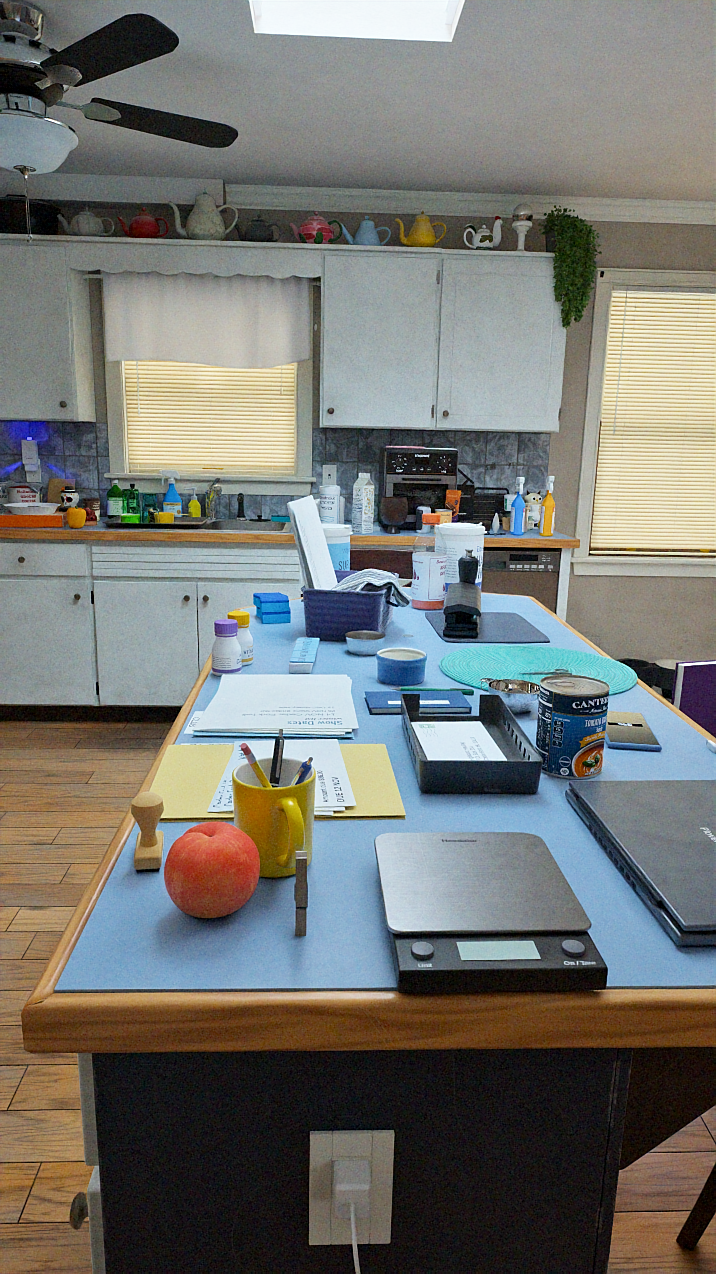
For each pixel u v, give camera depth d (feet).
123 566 12.245
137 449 13.889
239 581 12.420
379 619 5.705
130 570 12.250
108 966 2.207
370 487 12.324
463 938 2.224
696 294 13.926
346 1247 2.389
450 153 11.194
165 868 2.403
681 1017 2.132
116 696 12.699
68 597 12.308
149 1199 2.321
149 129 8.609
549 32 7.825
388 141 10.795
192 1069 2.226
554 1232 2.406
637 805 3.084
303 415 13.760
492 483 14.174
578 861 2.816
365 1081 2.257
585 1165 2.353
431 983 2.094
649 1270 4.598
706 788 3.252
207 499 13.680
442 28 8.017
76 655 12.522
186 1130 2.271
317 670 5.046
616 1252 4.696
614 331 13.743
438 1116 2.293
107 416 13.643
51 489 13.824
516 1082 2.277
